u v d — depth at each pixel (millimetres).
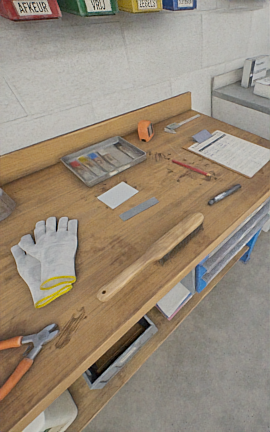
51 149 693
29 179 668
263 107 977
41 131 669
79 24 599
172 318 996
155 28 754
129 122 849
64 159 718
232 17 978
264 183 672
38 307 402
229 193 623
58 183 657
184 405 941
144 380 998
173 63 881
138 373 1015
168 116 979
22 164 656
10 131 613
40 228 513
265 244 1532
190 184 663
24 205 590
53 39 575
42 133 674
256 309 1224
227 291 1293
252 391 977
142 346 910
